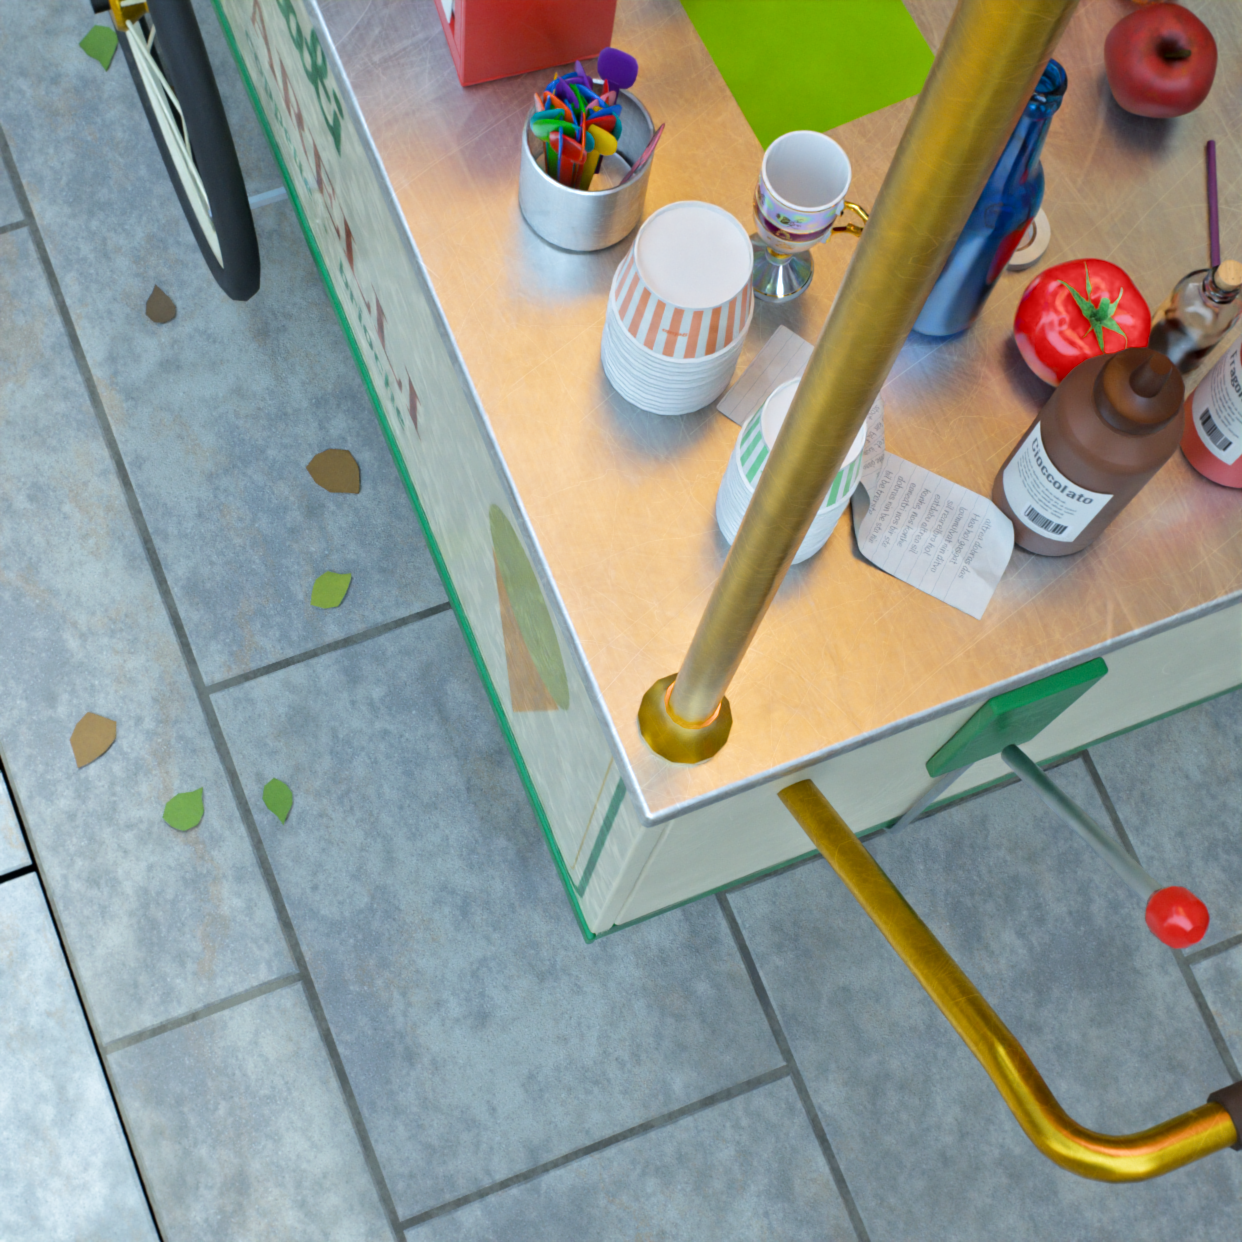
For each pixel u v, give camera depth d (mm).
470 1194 1963
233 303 2197
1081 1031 2054
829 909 2067
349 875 2037
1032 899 2087
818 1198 1986
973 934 2072
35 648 2074
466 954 2024
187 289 2197
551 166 1182
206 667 2084
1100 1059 2048
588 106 1136
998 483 1191
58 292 2186
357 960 2014
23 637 2076
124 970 1993
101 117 2246
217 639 2093
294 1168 1954
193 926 2010
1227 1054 2062
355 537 2135
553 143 1150
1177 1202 2015
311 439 2161
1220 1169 2027
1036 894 2089
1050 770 2127
